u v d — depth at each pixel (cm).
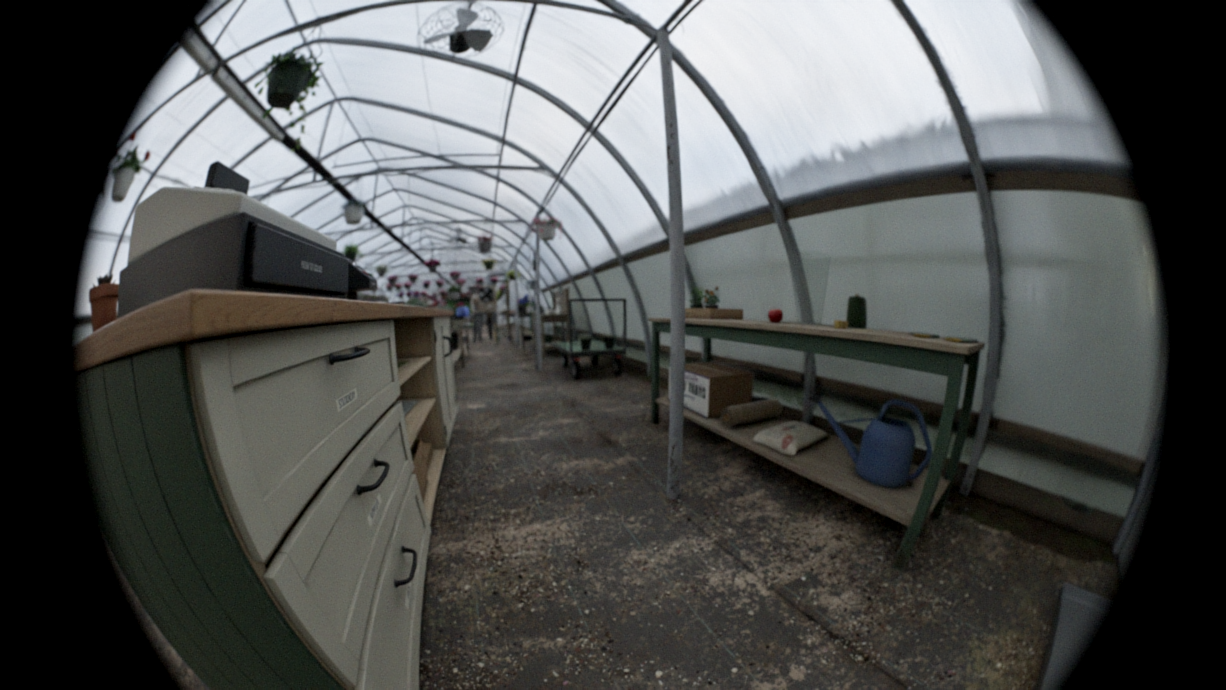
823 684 44.5
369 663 27.0
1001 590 39.9
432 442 162.5
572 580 93.6
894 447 96.1
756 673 53.8
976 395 99.0
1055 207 34.4
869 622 58.7
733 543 109.2
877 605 63.7
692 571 96.9
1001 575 45.4
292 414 30.4
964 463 105.1
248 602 13.1
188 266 13.8
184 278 13.7
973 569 56.8
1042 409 62.0
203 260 15.2
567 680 55.7
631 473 171.4
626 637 70.7
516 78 197.2
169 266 11.5
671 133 117.8
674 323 131.6
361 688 21.3
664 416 266.4
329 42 116.3
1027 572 36.8
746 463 176.3
